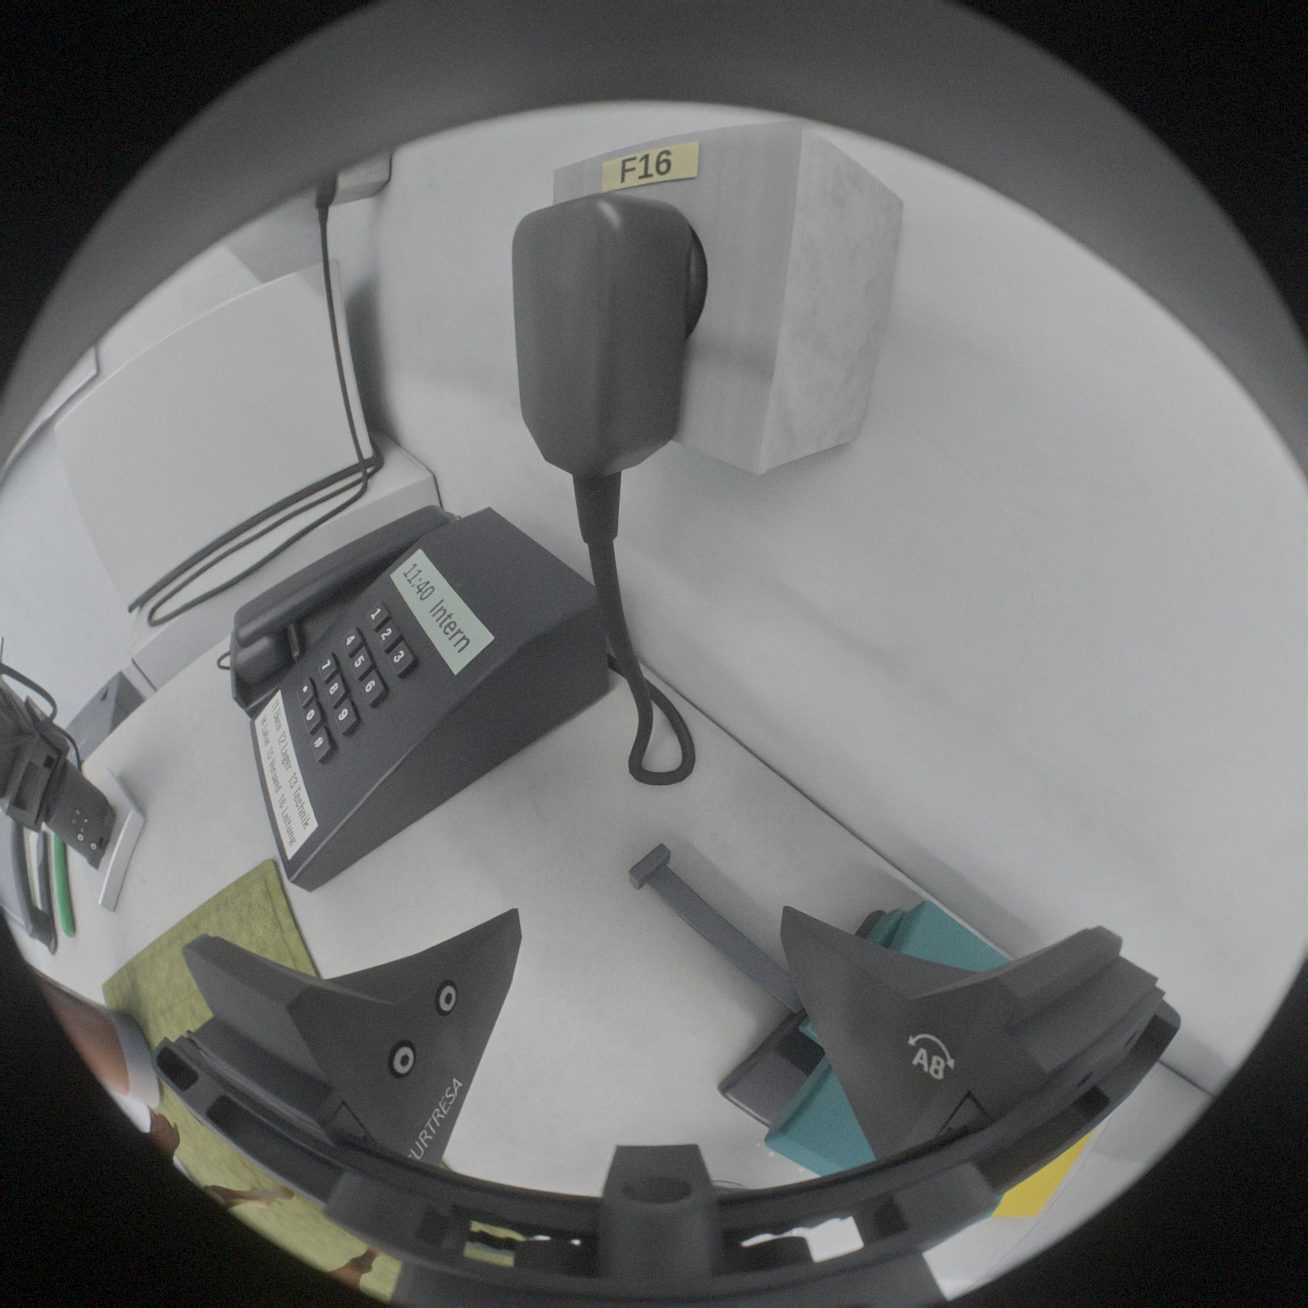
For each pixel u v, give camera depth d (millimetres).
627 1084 120
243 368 252
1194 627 56
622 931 170
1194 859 60
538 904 176
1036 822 121
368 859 177
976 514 100
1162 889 73
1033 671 105
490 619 194
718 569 192
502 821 202
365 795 159
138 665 228
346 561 228
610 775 225
